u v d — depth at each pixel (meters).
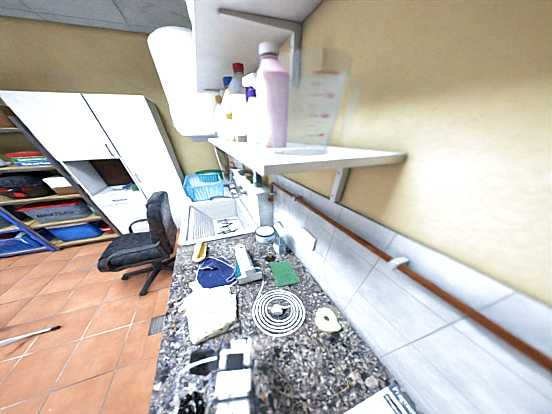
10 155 1.494
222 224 1.623
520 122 0.172
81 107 1.401
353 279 0.478
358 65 0.310
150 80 1.735
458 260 0.250
